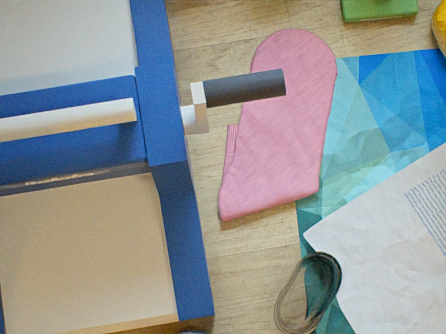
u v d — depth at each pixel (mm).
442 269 859
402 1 894
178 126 733
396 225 866
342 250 862
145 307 794
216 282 859
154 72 741
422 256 861
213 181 876
